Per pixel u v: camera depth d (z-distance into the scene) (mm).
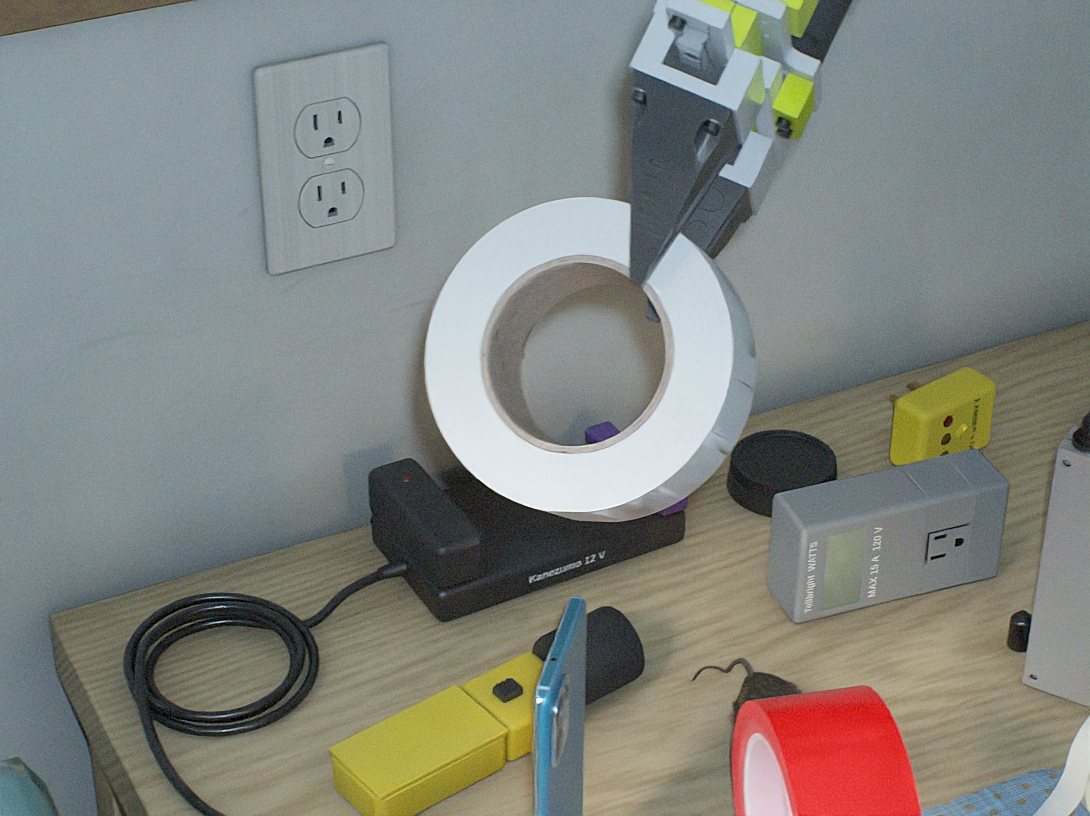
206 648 1179
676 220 805
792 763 947
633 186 804
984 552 1216
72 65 1065
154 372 1169
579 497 825
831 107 1282
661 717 1136
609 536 1224
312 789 1093
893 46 1280
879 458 1322
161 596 1214
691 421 817
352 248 1179
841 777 946
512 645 1182
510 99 1183
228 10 1086
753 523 1269
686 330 822
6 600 1198
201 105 1105
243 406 1204
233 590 1218
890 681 1160
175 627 1181
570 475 827
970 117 1333
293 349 1200
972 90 1323
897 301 1381
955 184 1354
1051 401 1372
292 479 1243
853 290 1360
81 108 1078
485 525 1230
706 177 808
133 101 1088
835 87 1276
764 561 1241
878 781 947
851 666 1169
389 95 1143
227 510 1234
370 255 1193
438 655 1175
